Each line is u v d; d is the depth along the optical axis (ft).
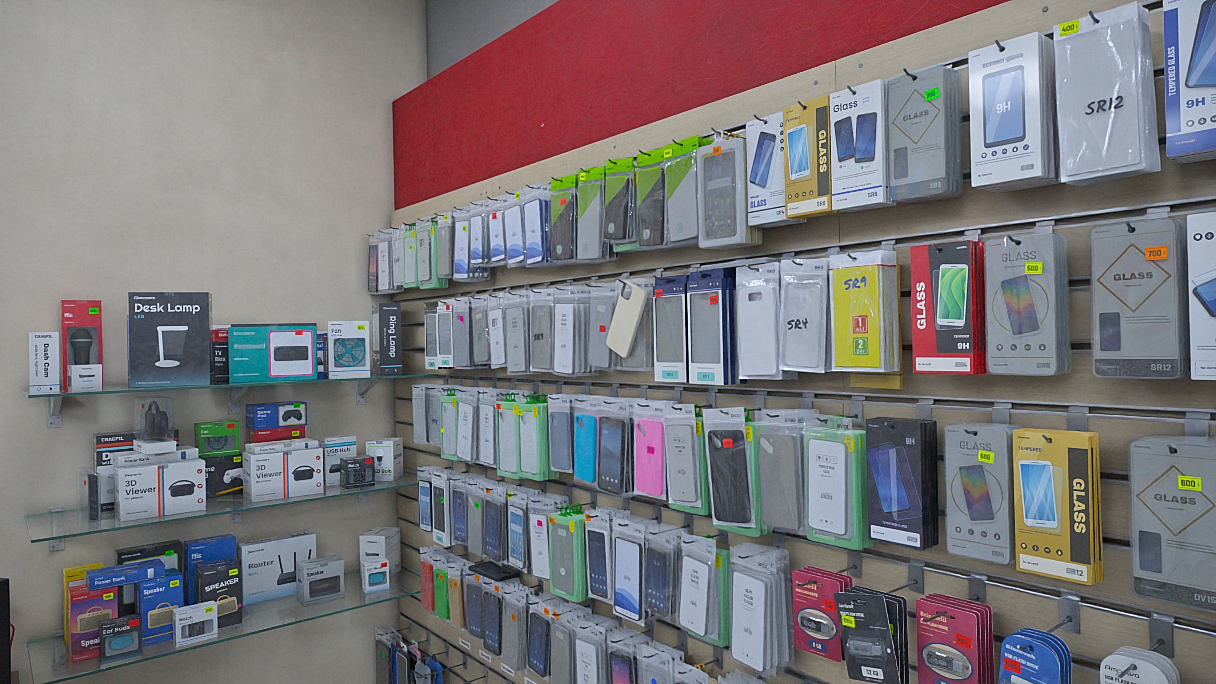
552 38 6.579
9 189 6.818
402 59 9.224
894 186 3.774
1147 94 3.012
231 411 7.938
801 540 4.568
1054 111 3.311
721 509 4.622
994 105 3.359
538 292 6.148
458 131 7.887
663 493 5.120
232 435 7.706
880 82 3.782
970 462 3.504
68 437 7.060
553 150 6.592
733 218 4.531
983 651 3.506
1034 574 3.559
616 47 5.924
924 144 3.652
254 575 7.726
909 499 3.694
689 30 5.316
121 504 6.486
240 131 8.050
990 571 3.714
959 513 3.546
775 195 4.345
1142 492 2.948
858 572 4.267
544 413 6.202
